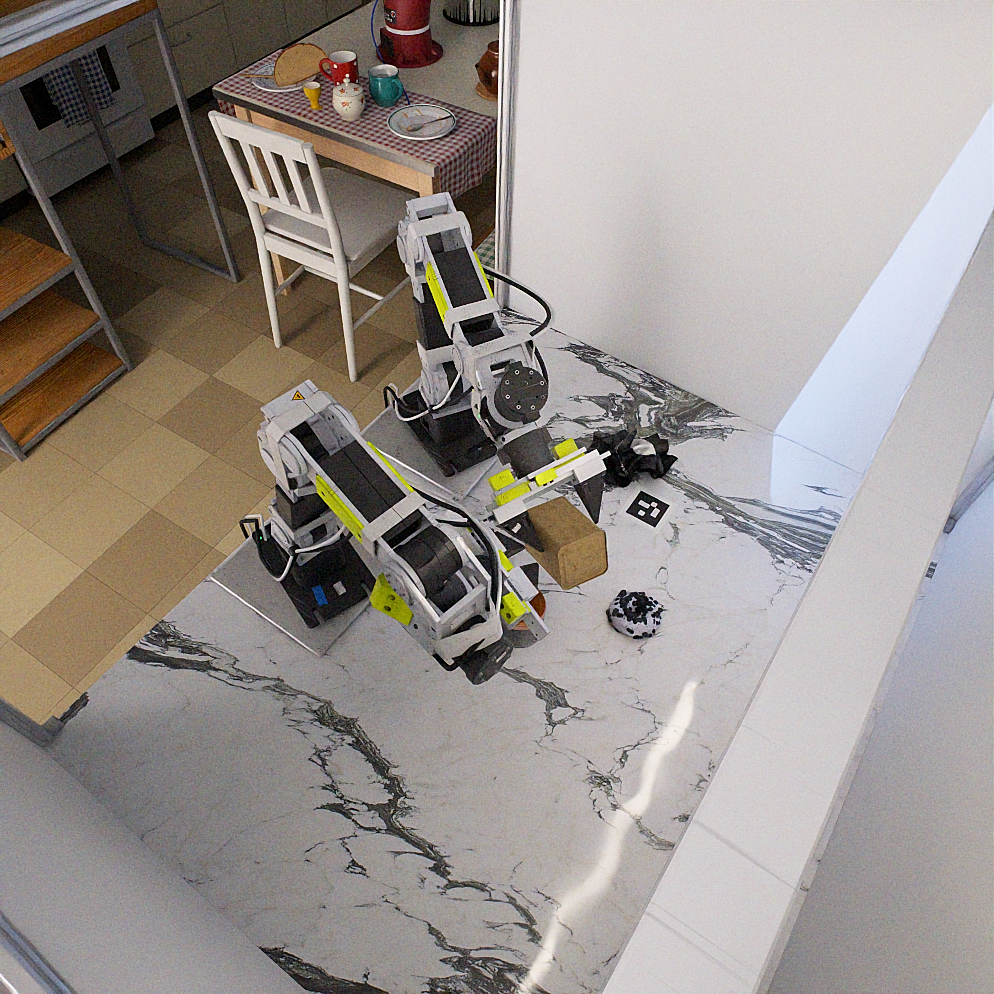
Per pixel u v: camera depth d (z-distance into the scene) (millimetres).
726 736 1082
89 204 3113
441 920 935
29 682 1881
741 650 1163
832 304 1183
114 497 2226
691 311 1352
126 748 1051
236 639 1154
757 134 1072
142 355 2584
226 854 973
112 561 2096
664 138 1158
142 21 2038
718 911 217
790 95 1010
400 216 2317
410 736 1072
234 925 925
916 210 1015
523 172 1359
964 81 884
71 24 634
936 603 1133
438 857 978
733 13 981
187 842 981
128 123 3149
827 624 273
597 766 1053
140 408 2439
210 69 3485
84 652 1933
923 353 371
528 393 927
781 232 1151
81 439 2356
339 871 965
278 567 1208
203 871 961
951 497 309
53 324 2296
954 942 552
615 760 1058
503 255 1505
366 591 1198
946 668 923
